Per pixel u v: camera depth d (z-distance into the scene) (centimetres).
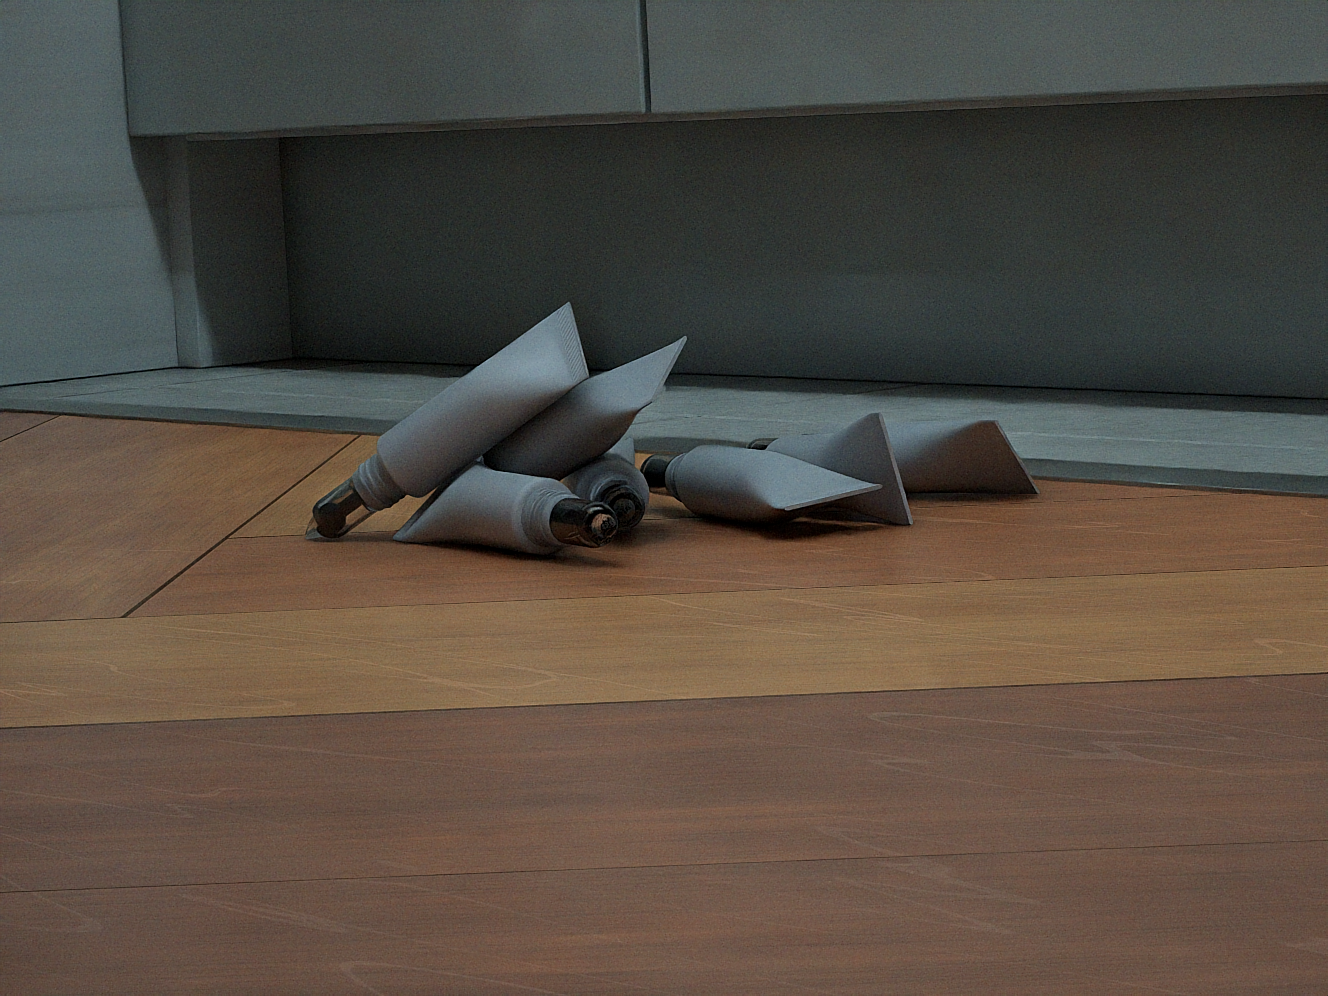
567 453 85.2
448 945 44.5
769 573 77.3
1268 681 60.6
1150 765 53.8
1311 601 69.3
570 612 72.9
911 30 112.6
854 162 124.8
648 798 53.2
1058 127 117.4
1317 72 100.7
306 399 130.3
